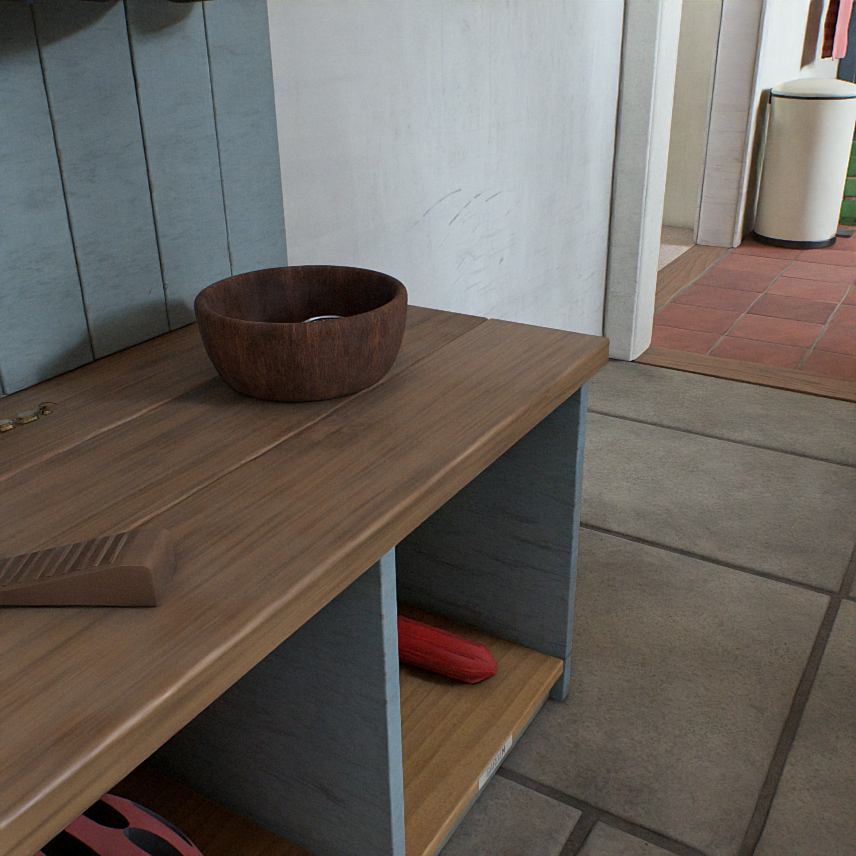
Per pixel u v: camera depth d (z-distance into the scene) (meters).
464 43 1.377
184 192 0.945
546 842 0.934
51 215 0.817
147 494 0.653
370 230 1.269
